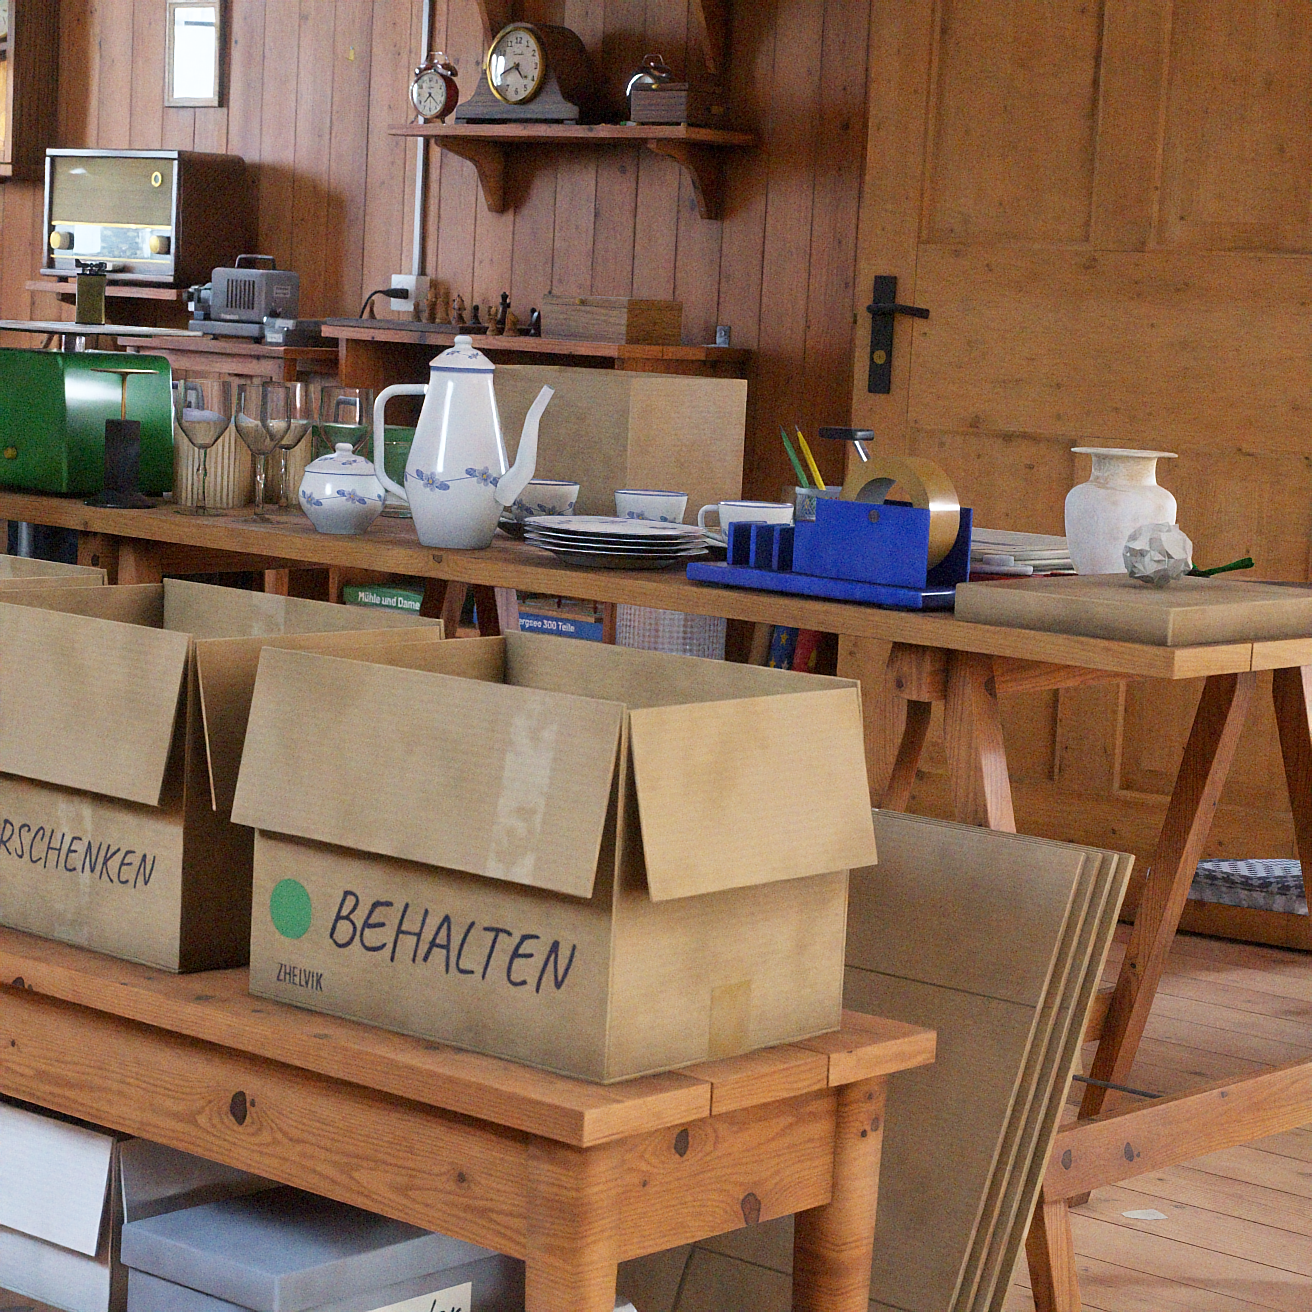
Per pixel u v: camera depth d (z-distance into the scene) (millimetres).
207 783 2814
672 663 2821
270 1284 2741
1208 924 5593
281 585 6625
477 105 6535
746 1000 2625
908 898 3148
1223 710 3697
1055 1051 3011
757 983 2634
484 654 2926
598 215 6564
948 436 5817
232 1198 2957
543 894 2531
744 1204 2643
